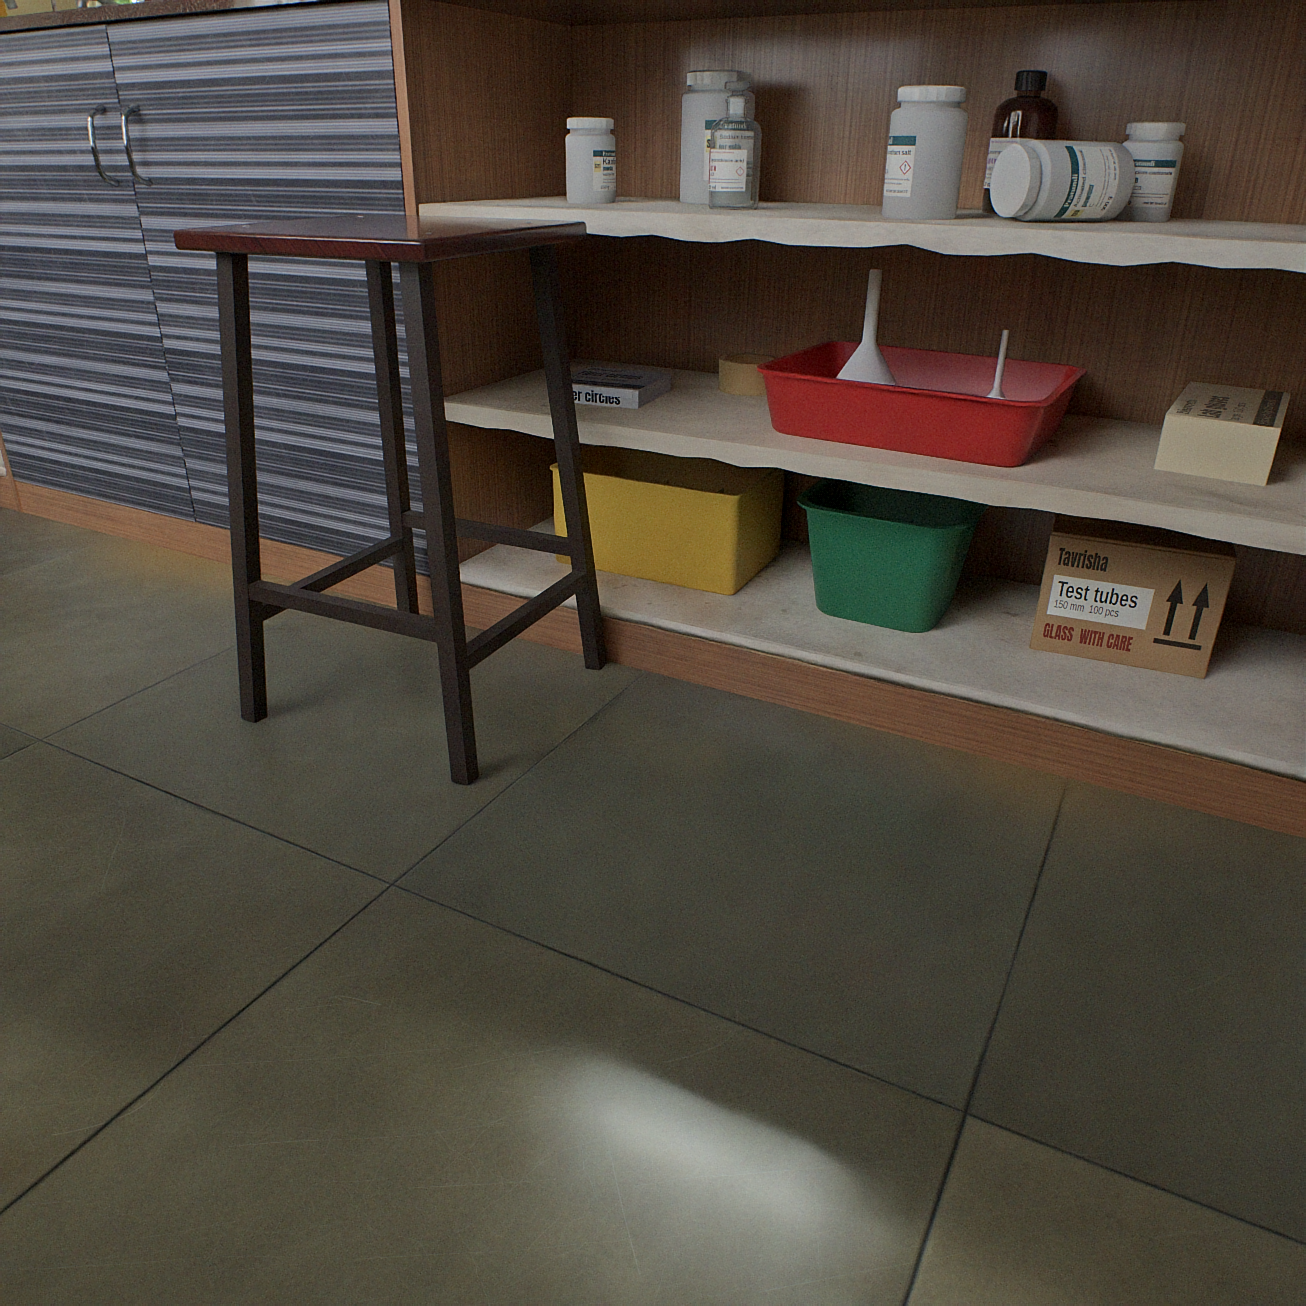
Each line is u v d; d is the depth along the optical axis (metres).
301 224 1.185
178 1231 0.728
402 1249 0.719
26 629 1.640
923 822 1.189
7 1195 0.749
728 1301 0.688
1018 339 1.483
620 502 1.571
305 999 0.932
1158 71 1.280
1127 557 1.299
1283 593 1.444
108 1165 0.774
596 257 1.751
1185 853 1.138
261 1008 0.922
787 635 1.430
